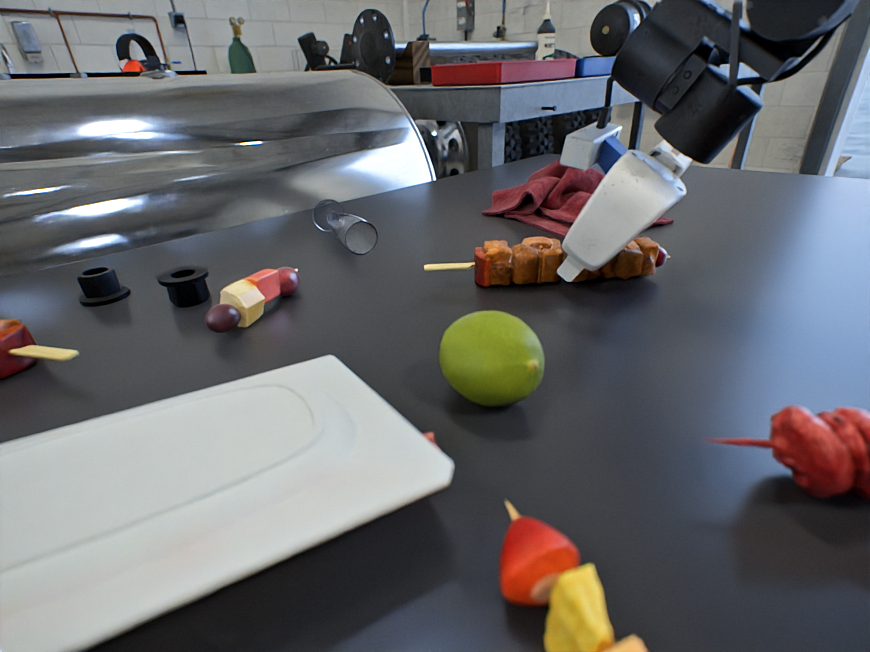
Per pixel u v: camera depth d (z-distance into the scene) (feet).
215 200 2.785
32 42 11.541
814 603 0.651
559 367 1.176
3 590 0.537
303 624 0.652
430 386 1.129
